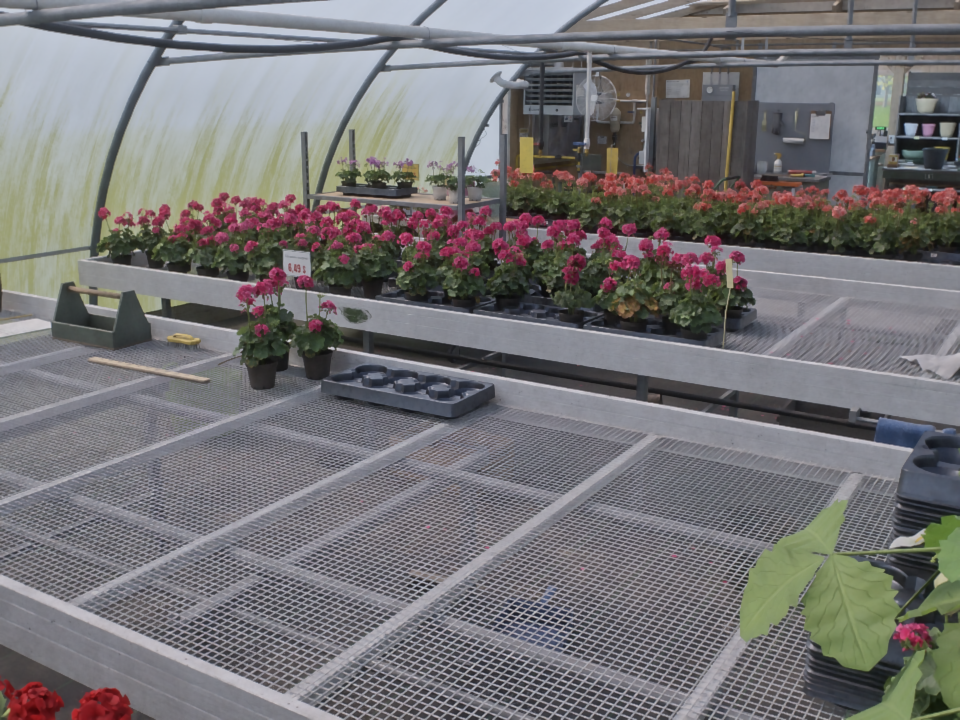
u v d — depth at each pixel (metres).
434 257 5.151
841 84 10.945
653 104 10.054
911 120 14.433
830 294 5.217
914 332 4.775
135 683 1.771
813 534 0.331
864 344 4.191
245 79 6.942
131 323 4.068
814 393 3.586
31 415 3.218
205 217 5.471
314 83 7.569
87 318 4.322
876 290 5.089
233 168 7.562
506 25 8.690
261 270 4.991
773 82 11.325
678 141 9.962
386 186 7.209
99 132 6.308
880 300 5.080
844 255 6.020
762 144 11.452
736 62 9.124
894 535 1.894
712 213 6.398
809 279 5.257
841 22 8.763
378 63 7.894
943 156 12.251
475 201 6.819
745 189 7.227
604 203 7.114
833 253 6.005
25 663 3.219
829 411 5.332
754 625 0.313
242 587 2.278
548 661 1.933
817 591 0.302
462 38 4.972
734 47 11.519
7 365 3.796
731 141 9.682
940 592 0.372
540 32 9.291
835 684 1.669
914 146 14.488
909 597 1.720
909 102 14.395
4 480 2.821
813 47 11.062
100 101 6.119
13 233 6.232
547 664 1.934
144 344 4.330
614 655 3.296
